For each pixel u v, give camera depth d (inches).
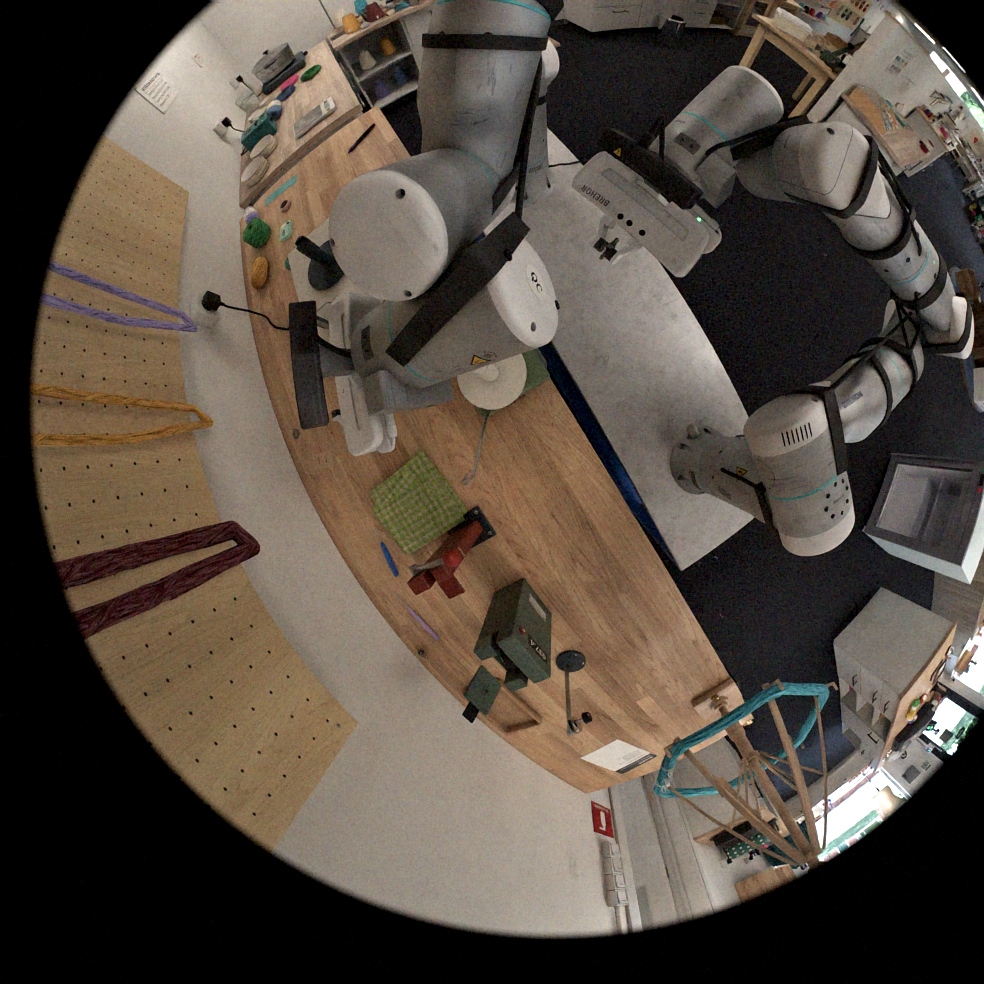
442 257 7.45
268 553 16.33
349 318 12.19
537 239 28.46
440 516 23.68
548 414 24.50
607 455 49.43
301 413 9.31
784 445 11.79
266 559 15.82
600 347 28.02
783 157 8.55
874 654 37.10
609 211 14.49
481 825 10.61
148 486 7.74
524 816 14.04
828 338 58.92
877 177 6.00
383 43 40.66
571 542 24.09
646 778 42.91
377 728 13.67
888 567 56.08
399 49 45.70
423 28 39.09
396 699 17.62
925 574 55.37
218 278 20.55
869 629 44.95
